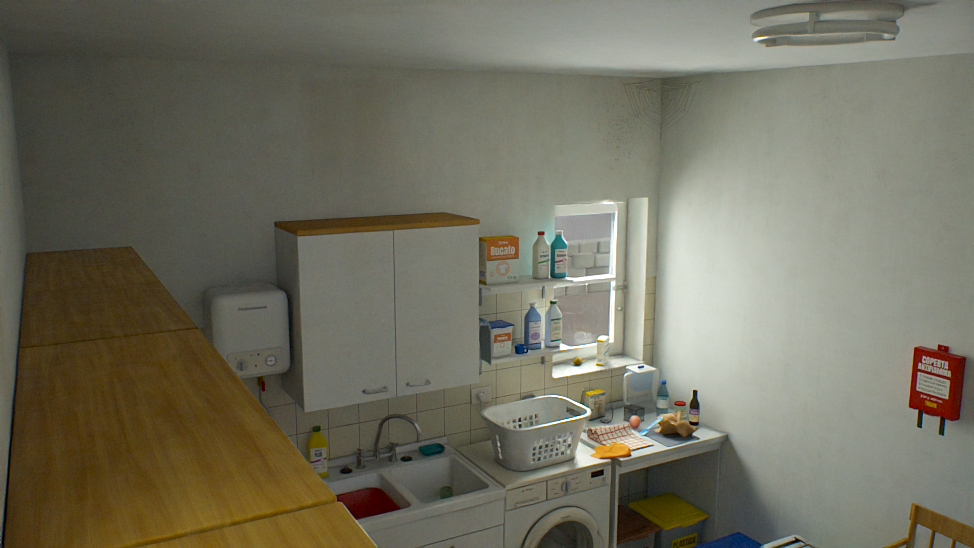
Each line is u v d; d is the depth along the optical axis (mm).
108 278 2266
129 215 3188
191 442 1078
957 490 3116
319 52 2901
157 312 1844
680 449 4016
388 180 3694
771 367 3878
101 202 3132
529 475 3694
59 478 967
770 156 3779
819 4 1772
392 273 3390
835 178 3480
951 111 3016
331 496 919
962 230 3017
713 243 4148
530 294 4166
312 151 3503
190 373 1382
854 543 3547
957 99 2993
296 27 2189
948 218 3060
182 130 3235
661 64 3459
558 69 3742
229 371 1394
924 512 3122
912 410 3254
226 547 807
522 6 1819
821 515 3691
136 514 876
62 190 3061
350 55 3021
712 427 4264
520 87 3955
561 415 4057
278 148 3431
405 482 3788
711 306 4198
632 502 4430
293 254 3241
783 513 3887
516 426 3990
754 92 3832
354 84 3549
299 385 3325
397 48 2761
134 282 2206
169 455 1035
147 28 2207
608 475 3872
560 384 4347
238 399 1249
